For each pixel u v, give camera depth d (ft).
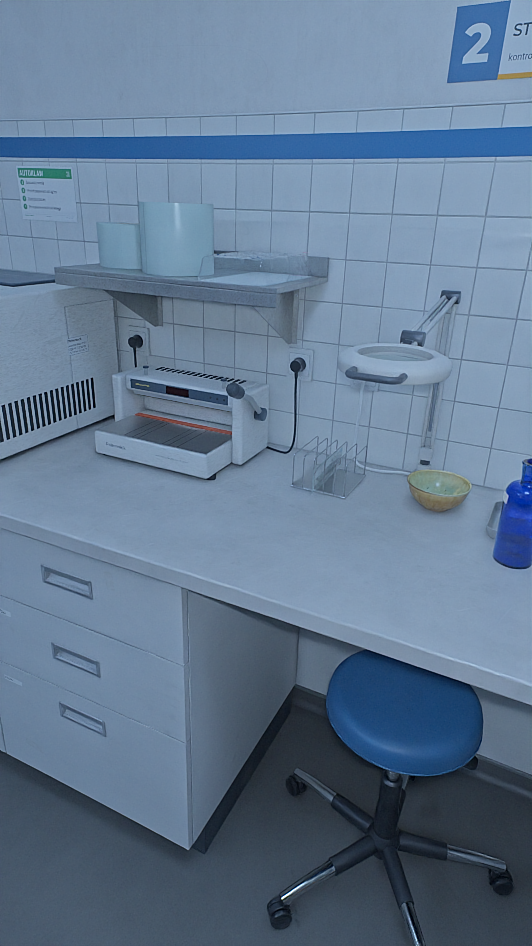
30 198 5.858
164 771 4.550
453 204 4.252
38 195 5.804
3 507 4.284
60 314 5.180
